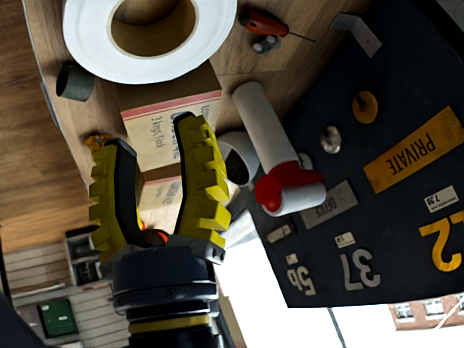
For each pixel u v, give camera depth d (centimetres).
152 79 29.6
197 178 14.2
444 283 33.8
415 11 30.0
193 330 11.1
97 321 266.4
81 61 23.7
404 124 36.5
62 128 38.6
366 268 48.1
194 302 11.8
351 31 40.3
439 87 30.4
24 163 143.6
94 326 263.1
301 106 56.3
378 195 43.4
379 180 42.2
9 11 68.0
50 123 125.2
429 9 32.2
